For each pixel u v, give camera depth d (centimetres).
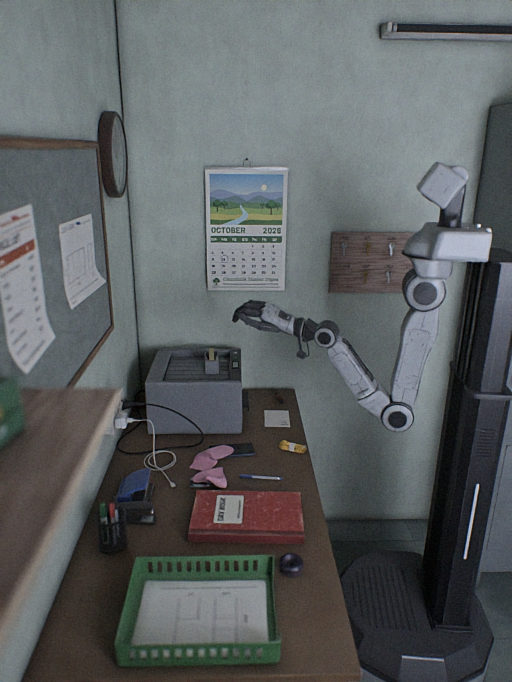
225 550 145.0
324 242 225.8
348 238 224.4
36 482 53.2
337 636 119.8
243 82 204.1
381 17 198.2
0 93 100.0
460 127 212.1
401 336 159.2
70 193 137.2
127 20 195.9
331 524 270.9
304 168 215.4
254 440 199.8
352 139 212.3
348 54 202.0
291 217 221.8
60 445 59.9
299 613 125.6
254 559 134.5
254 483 174.1
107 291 176.1
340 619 124.1
